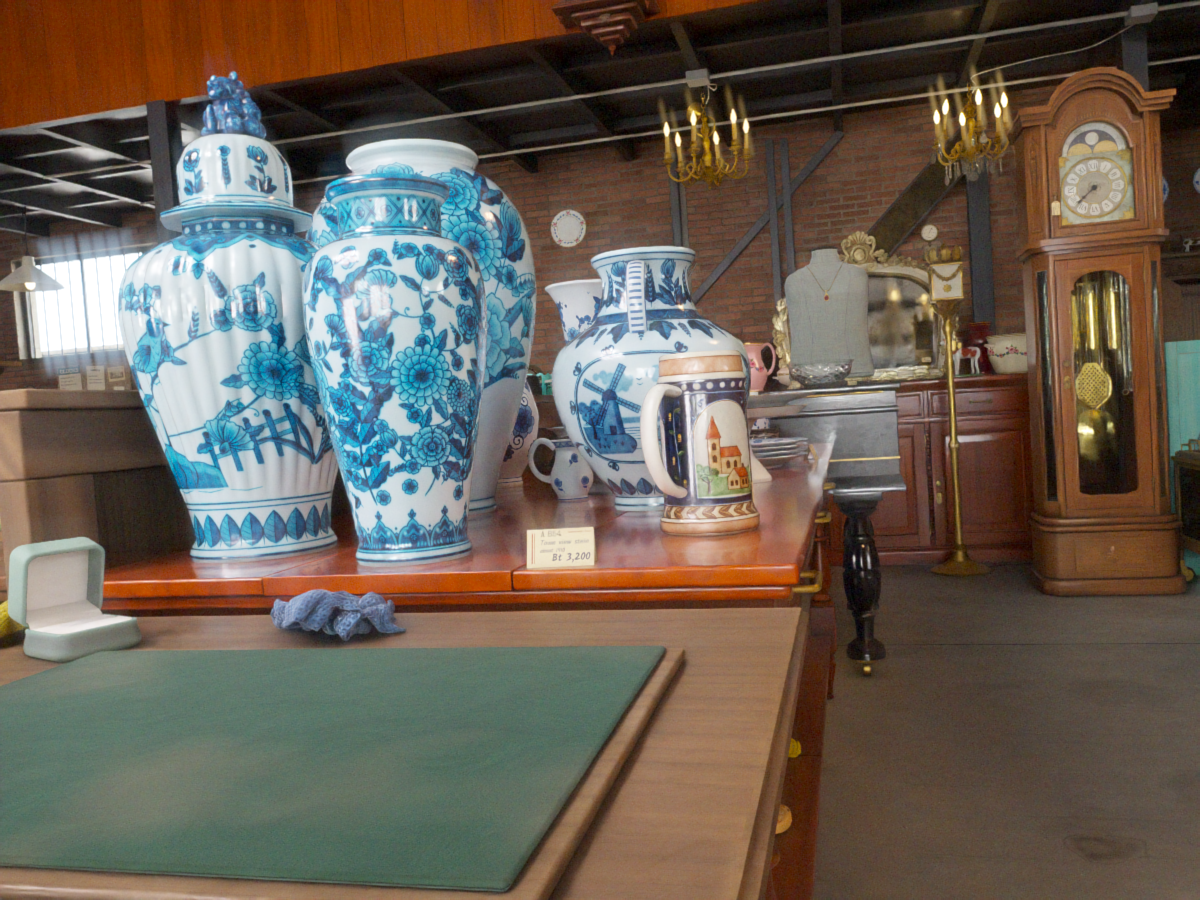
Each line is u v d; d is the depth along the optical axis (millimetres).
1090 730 2442
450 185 1290
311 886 306
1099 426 4135
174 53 4237
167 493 1156
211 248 971
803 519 1063
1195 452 3903
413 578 860
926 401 4935
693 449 982
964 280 5417
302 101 4507
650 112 5244
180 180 1039
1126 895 1651
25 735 477
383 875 303
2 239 6996
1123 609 3703
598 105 4997
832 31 3998
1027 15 4227
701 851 327
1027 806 2025
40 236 6832
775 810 377
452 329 899
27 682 586
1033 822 1949
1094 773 2173
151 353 984
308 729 456
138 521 1107
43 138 5004
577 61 4338
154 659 626
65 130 4695
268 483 1018
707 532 977
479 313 934
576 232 5937
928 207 5342
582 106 4753
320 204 1329
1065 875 1731
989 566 4752
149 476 1128
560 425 2738
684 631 652
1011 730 2479
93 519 1028
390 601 716
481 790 366
